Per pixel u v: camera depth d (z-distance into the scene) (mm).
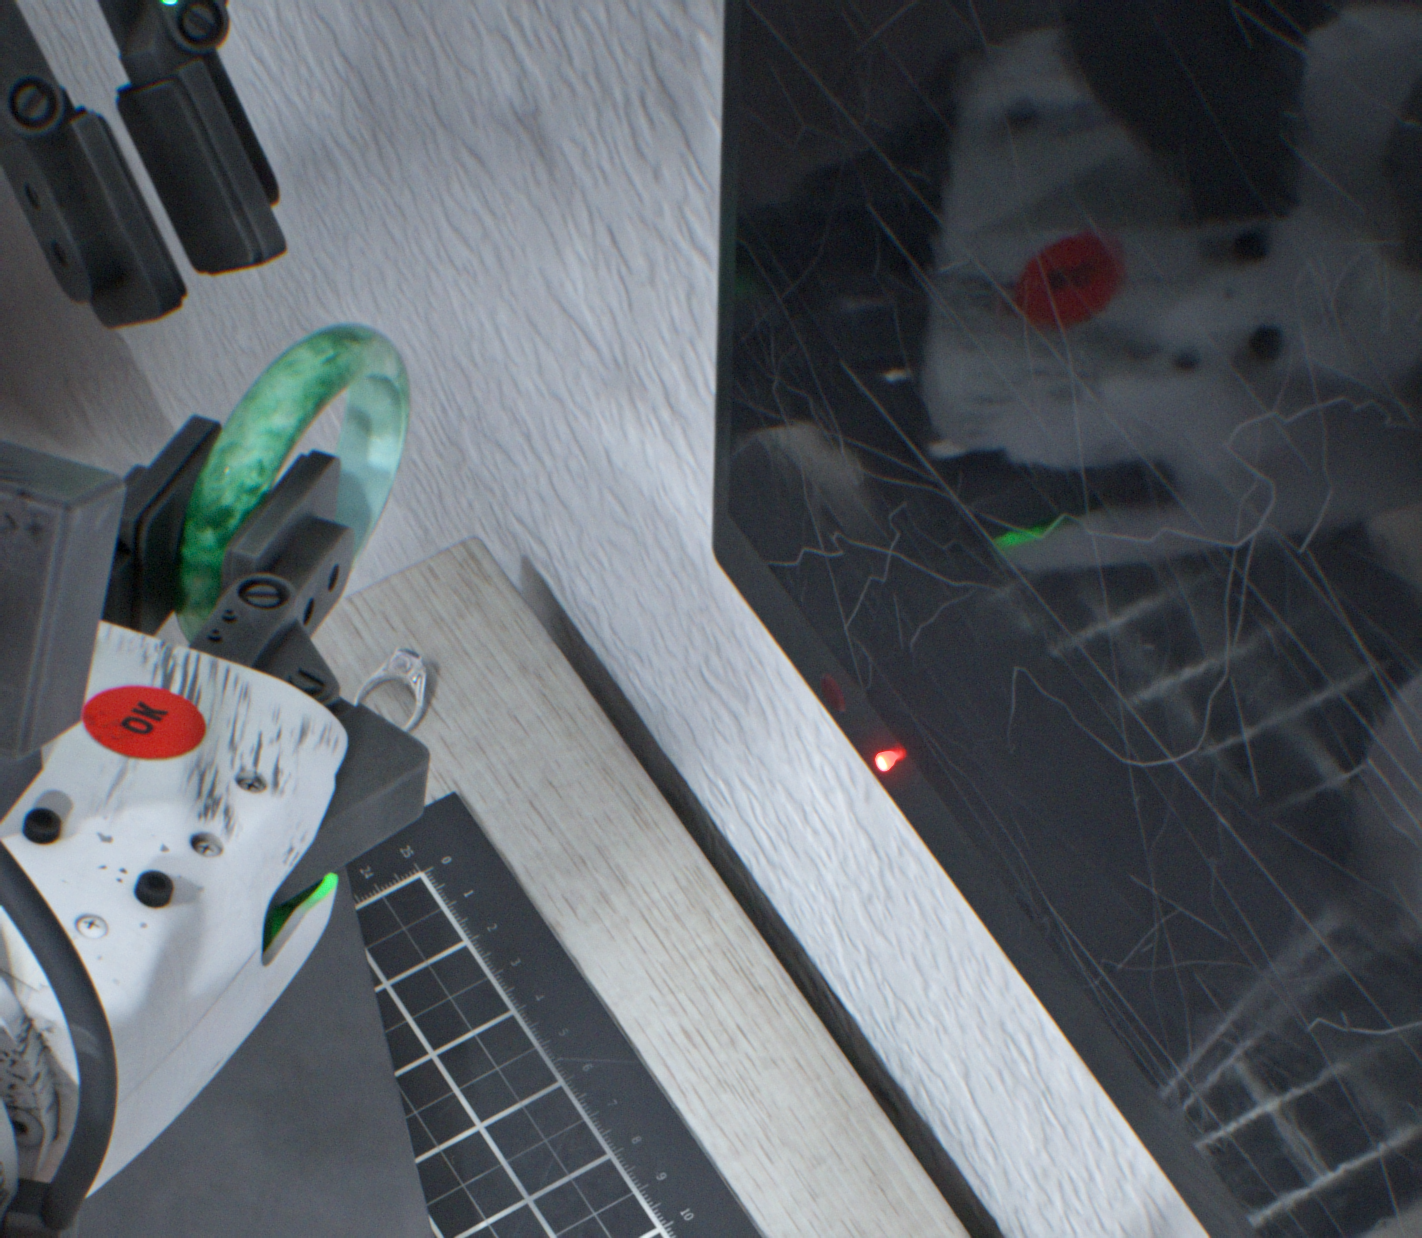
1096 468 446
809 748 941
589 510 1008
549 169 898
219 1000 587
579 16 826
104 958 559
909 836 906
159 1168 929
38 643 536
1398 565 389
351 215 1073
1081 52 394
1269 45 358
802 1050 989
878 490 514
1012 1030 908
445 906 1004
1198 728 457
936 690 533
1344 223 363
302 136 1078
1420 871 421
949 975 930
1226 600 432
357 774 621
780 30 463
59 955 505
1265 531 414
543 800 1022
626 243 875
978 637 508
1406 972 438
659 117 814
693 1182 969
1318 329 379
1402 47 336
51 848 570
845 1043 1039
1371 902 437
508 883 1007
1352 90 348
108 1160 571
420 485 1154
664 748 1057
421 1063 983
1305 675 423
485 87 909
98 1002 511
